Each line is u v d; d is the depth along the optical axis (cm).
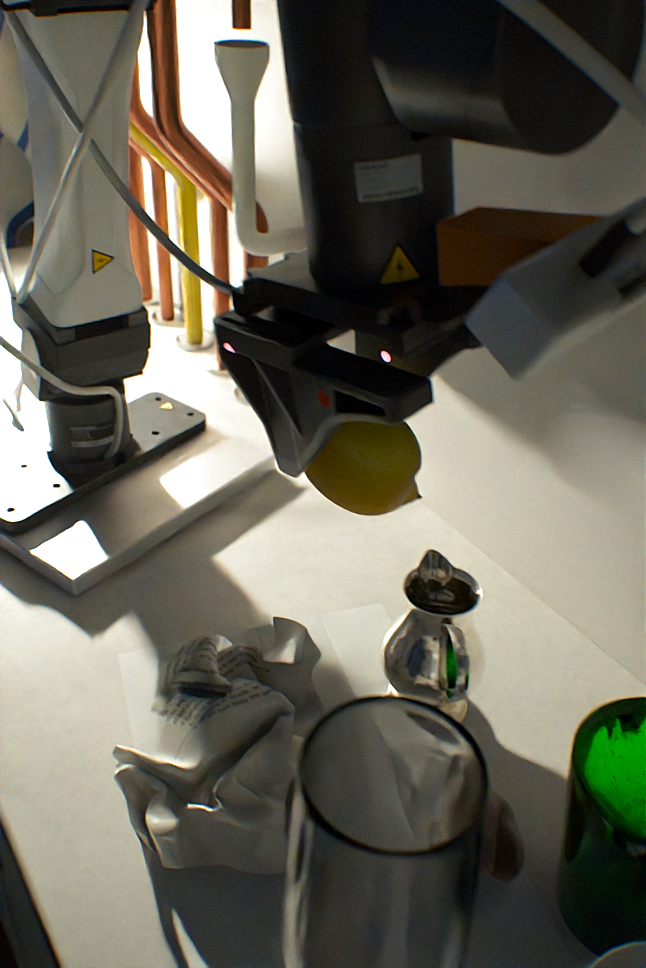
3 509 64.7
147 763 47.3
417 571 50.7
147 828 46.3
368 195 30.6
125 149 53.8
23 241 133.3
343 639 58.5
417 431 69.6
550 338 24.8
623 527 54.2
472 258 29.9
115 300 60.1
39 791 48.4
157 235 46.3
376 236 31.4
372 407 31.9
